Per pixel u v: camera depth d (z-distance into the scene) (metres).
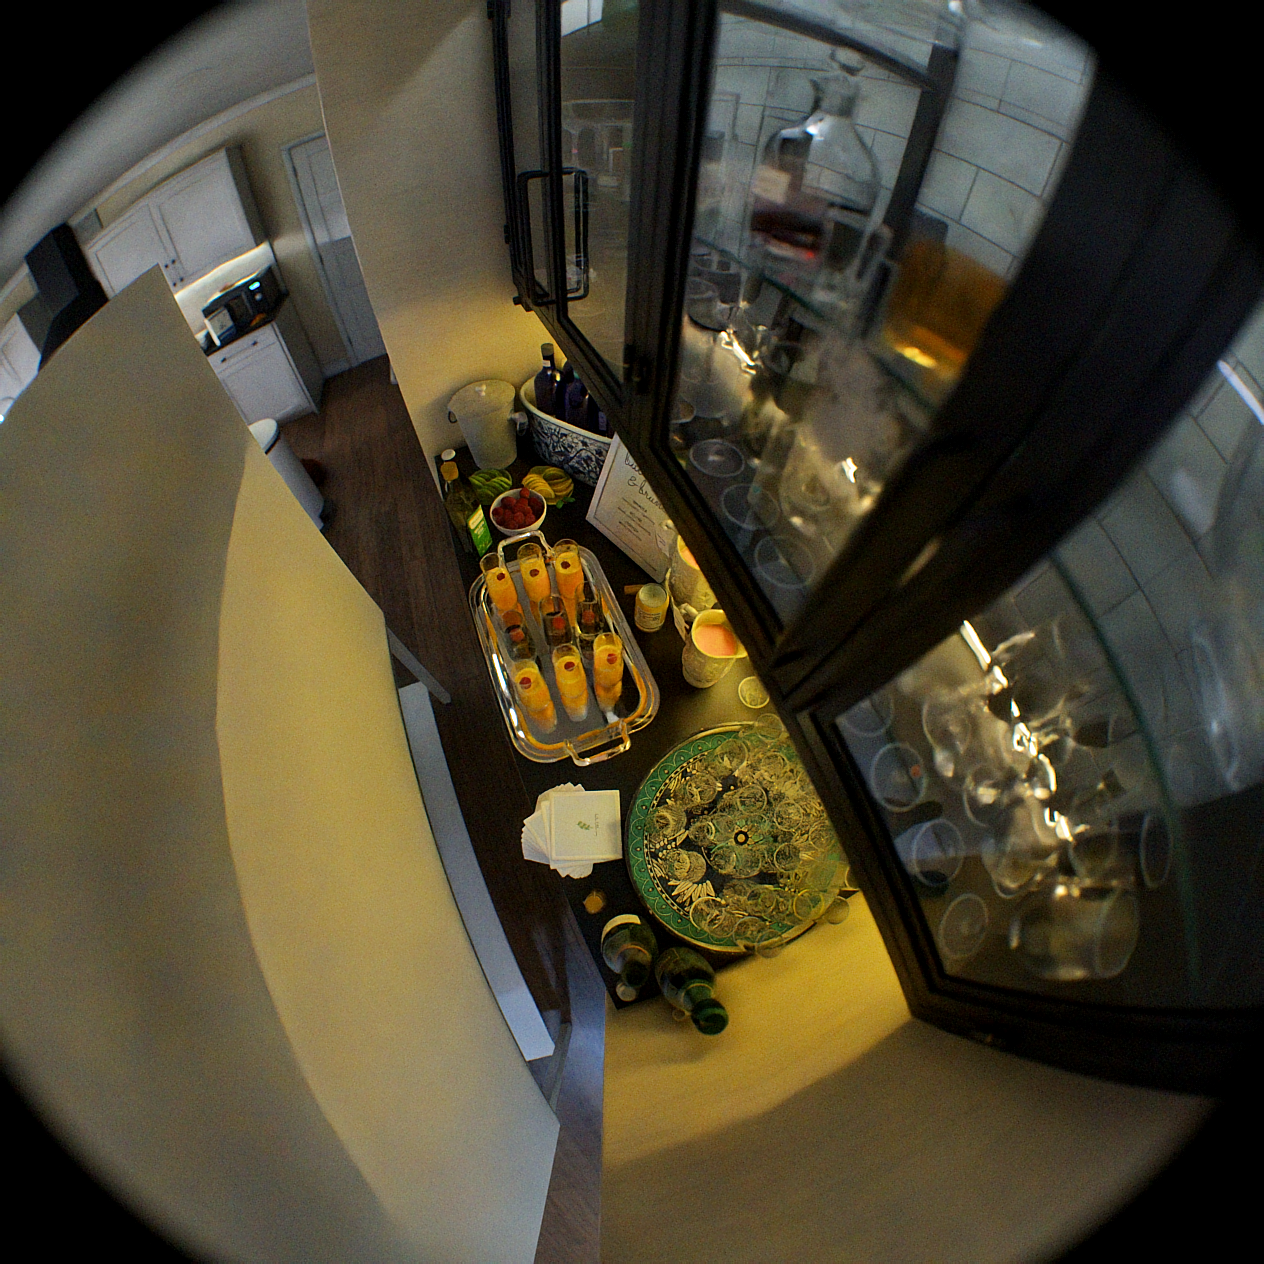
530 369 1.099
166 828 0.252
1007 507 0.129
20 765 0.110
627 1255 0.106
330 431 2.634
